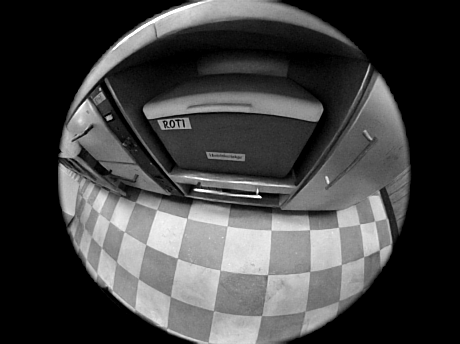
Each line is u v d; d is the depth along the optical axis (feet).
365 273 1.104
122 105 0.666
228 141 1.042
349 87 0.424
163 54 0.688
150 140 1.163
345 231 1.961
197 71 1.838
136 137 0.996
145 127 1.040
